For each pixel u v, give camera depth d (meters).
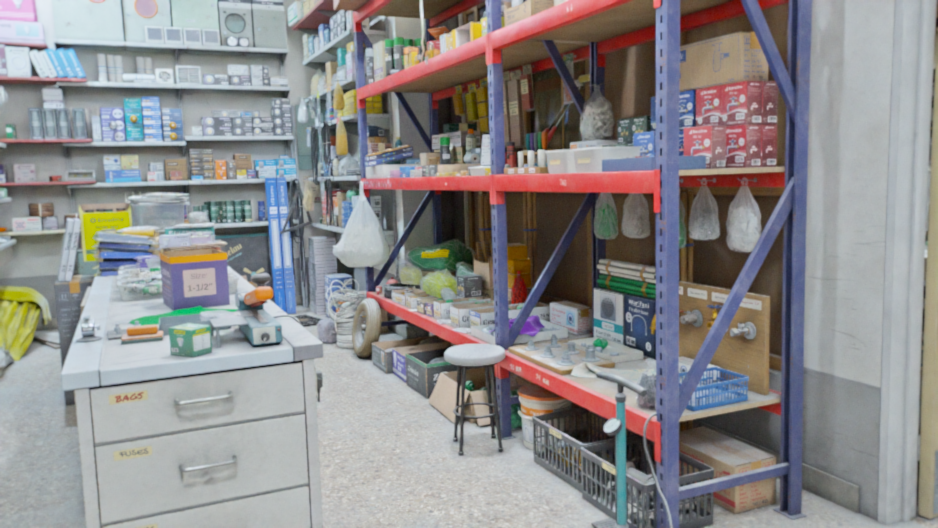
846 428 2.739
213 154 7.106
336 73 6.396
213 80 6.787
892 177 2.503
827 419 2.812
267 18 6.960
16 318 5.762
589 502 2.848
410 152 5.237
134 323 2.413
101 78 6.523
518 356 3.417
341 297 5.500
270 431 1.997
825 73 2.708
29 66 6.171
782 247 3.017
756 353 2.748
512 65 4.251
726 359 2.890
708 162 2.571
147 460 1.879
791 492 2.692
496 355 3.339
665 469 2.456
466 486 3.039
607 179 2.623
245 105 7.182
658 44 2.331
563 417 3.326
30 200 6.541
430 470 3.215
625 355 3.266
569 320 3.880
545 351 3.304
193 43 6.683
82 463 1.819
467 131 4.786
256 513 2.002
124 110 6.769
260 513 2.007
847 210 2.666
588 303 4.288
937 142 2.520
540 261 4.819
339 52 5.947
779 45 2.959
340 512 2.840
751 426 3.164
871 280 2.601
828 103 2.705
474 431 3.685
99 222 4.481
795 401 2.660
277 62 7.265
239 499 1.982
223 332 2.235
